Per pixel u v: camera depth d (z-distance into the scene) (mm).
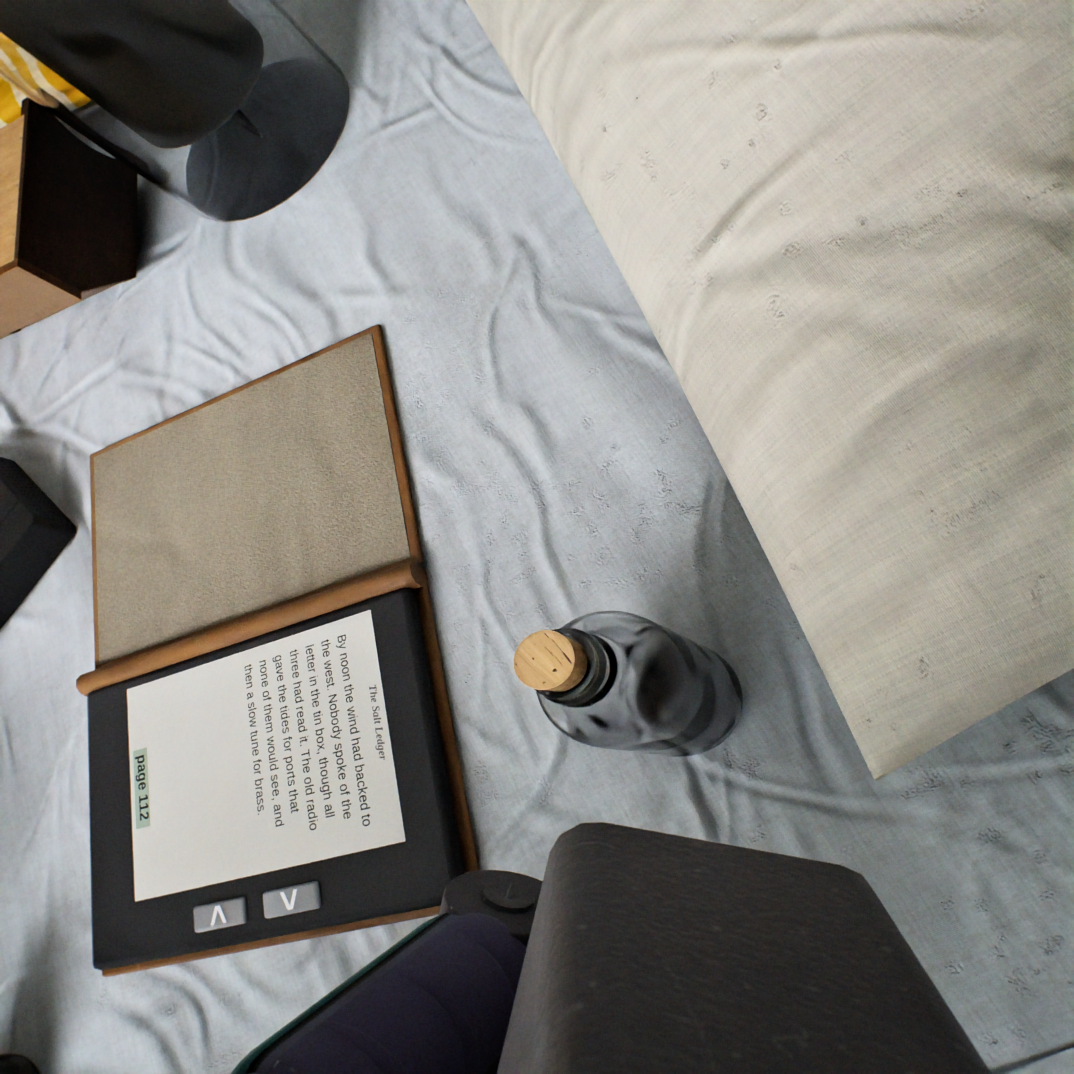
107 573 431
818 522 215
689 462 325
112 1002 367
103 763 388
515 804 317
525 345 370
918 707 210
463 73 428
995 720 263
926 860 260
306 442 400
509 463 357
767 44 223
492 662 336
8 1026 386
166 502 427
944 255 198
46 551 449
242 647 373
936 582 202
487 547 351
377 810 326
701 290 239
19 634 453
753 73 225
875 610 209
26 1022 383
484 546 351
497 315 380
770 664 294
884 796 269
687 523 319
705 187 235
